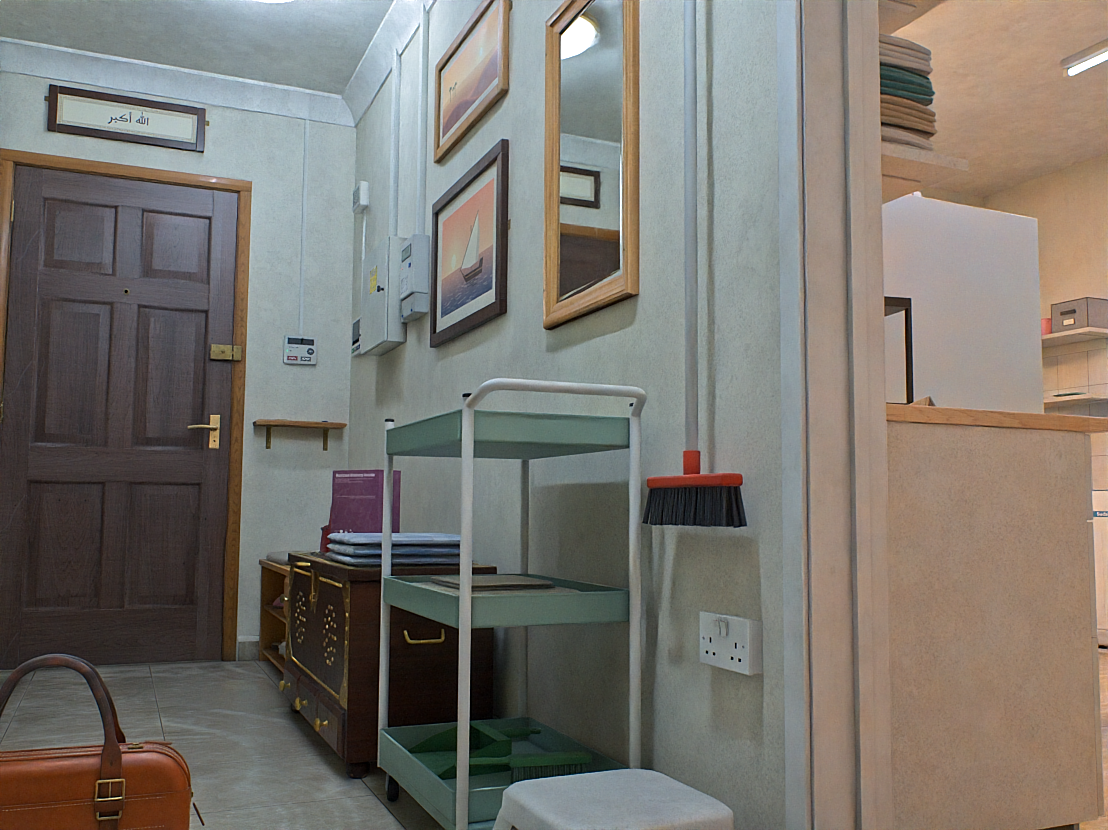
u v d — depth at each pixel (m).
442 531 3.258
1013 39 4.276
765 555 1.638
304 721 3.145
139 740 2.871
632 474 1.943
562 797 1.610
